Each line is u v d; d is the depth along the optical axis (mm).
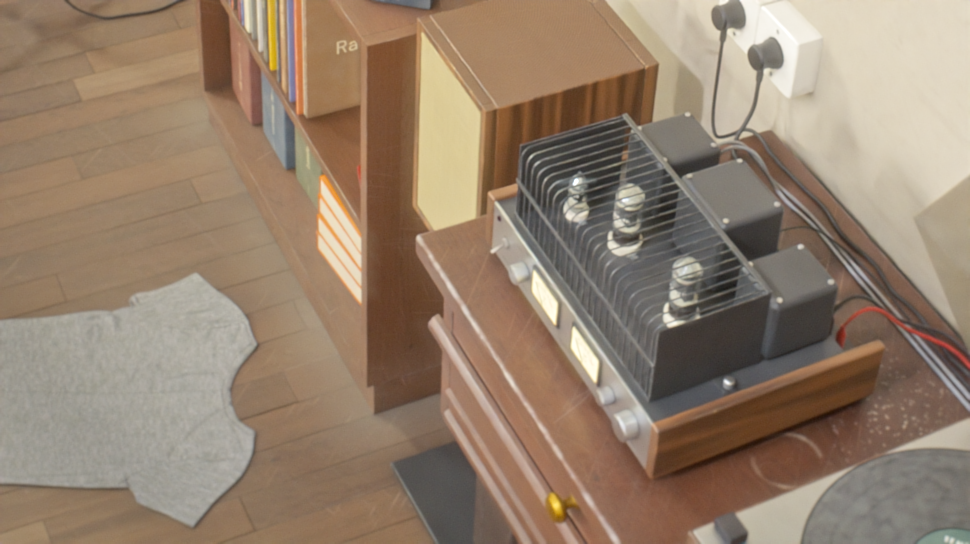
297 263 3178
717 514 1840
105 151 3479
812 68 2239
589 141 2042
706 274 1979
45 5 3821
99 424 2947
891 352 2037
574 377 1974
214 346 3106
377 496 2889
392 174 2739
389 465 2941
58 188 3387
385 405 3022
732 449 1910
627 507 1839
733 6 2297
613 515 1829
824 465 1901
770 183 2248
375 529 2837
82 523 2792
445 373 2244
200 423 2969
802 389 1894
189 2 3869
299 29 2919
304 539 2810
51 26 3767
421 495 2874
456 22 2387
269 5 3022
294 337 3145
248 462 2915
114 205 3365
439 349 3009
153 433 2944
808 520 1720
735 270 1973
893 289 2110
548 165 2032
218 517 2828
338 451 2955
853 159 2220
